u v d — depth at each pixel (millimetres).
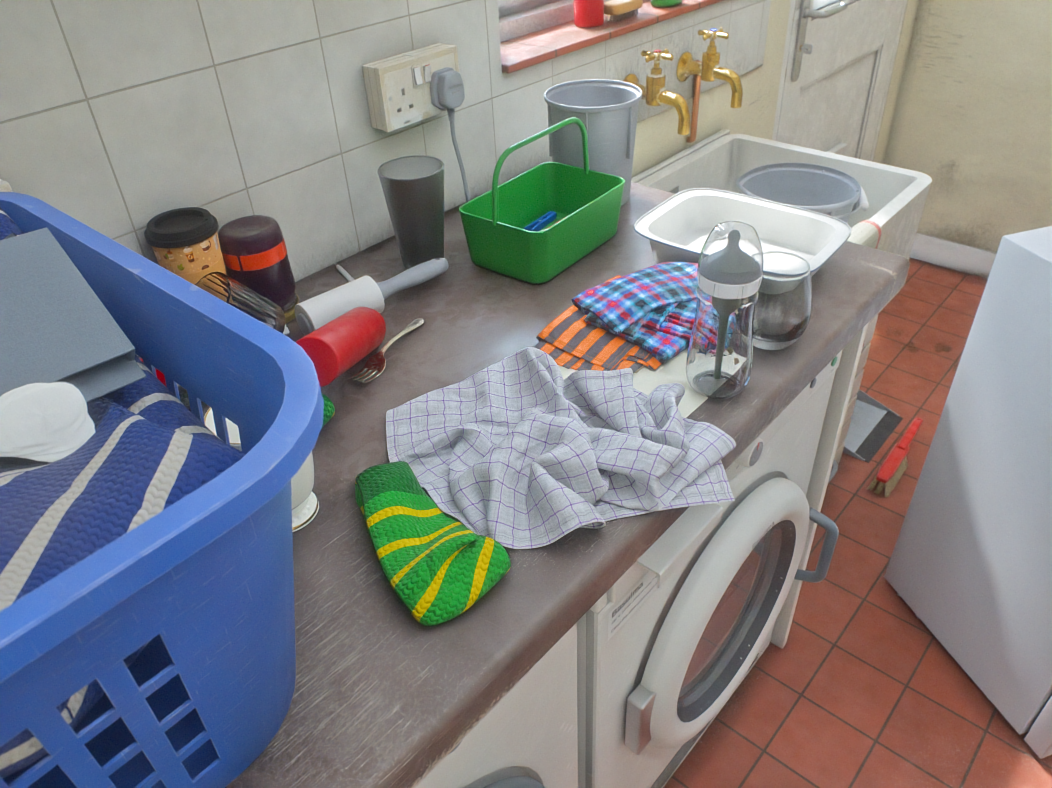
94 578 328
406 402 837
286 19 948
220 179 962
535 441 733
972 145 2646
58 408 481
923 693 1529
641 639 985
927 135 2729
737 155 1842
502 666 598
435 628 622
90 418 494
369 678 588
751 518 1042
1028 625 1359
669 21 1539
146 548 340
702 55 1579
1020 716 1421
